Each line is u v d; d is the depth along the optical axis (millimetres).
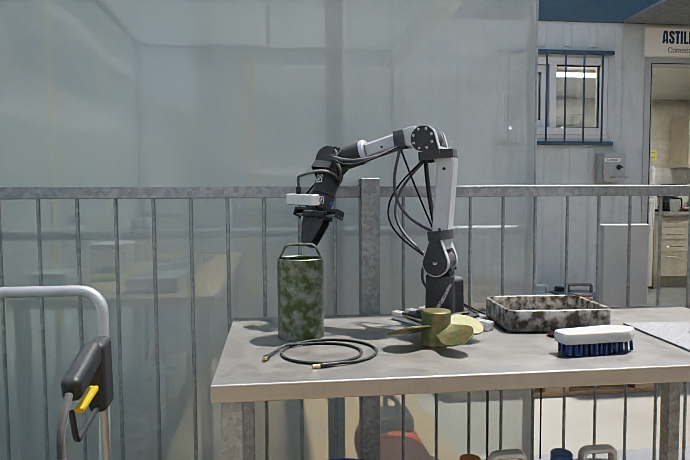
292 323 1229
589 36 4064
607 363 1055
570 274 4150
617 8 4064
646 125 4146
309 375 994
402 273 1571
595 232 4154
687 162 7226
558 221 4116
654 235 6941
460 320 1237
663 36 4111
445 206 1339
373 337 1262
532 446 1644
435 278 1351
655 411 1683
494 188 1575
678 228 6973
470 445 1625
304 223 1453
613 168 4027
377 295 1544
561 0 4012
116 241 1476
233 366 1050
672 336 1235
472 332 1116
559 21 4032
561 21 4033
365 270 1536
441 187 1341
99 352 1022
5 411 1468
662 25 4123
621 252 1676
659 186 1632
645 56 4104
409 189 1548
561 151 4088
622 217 4172
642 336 1257
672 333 1262
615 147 4127
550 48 4035
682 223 6975
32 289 1264
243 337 1268
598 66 4109
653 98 7354
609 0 4053
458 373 1000
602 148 4123
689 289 1673
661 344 1188
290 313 1229
